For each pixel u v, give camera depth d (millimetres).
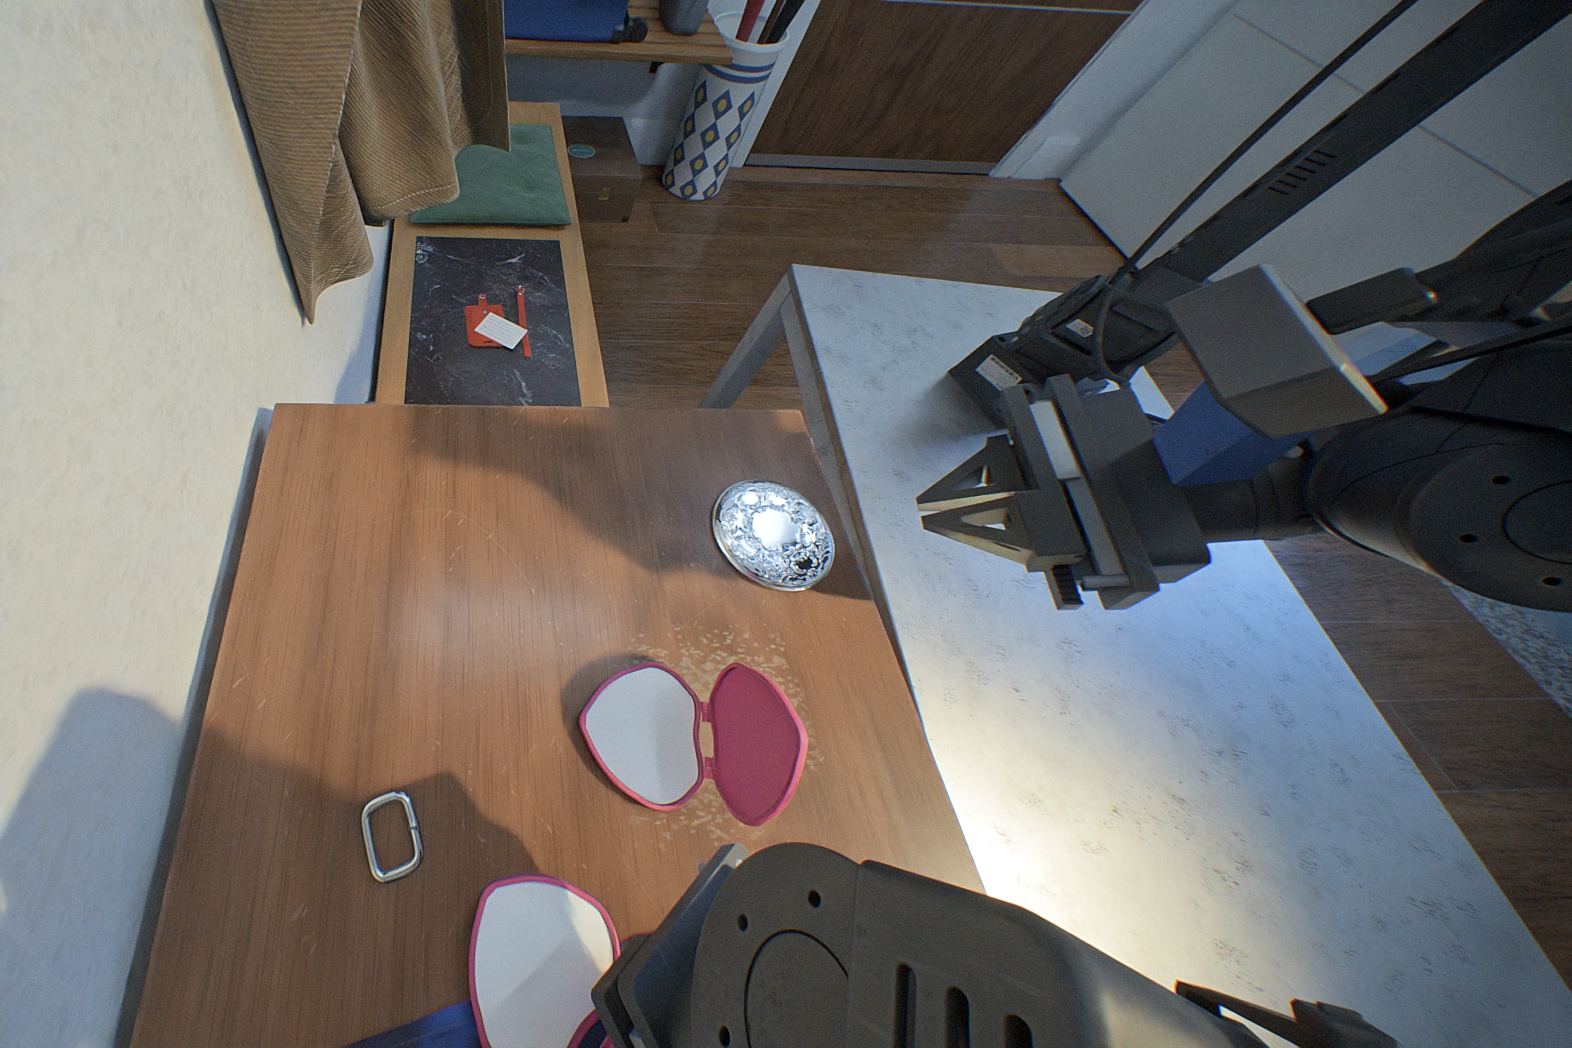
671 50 1368
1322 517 204
